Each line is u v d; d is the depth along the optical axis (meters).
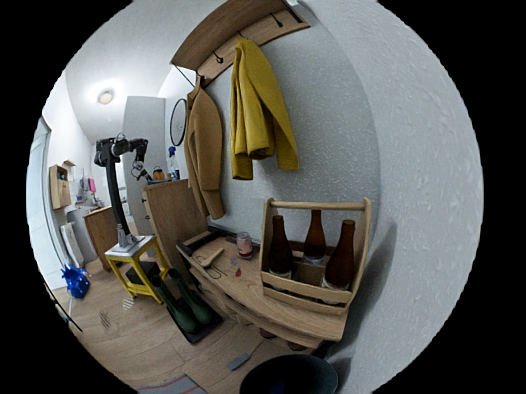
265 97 0.318
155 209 0.644
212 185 0.644
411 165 0.102
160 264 1.038
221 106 0.597
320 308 0.199
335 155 0.350
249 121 0.324
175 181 0.748
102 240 0.717
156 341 0.242
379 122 0.201
